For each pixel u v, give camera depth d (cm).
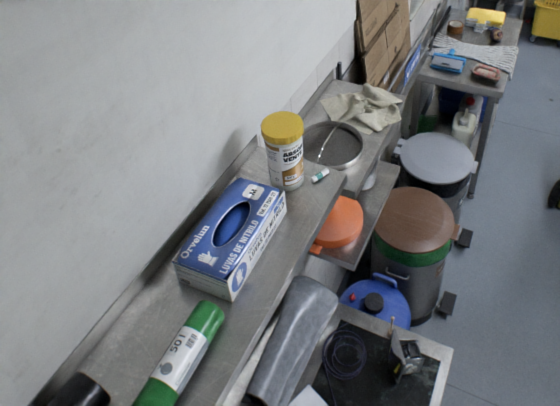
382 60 198.2
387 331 158.9
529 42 463.8
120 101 81.6
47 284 76.2
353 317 162.9
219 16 101.9
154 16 84.3
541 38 469.1
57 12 66.9
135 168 88.8
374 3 190.1
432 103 356.7
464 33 308.0
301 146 113.0
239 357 87.1
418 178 245.3
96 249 84.4
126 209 89.1
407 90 217.8
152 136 91.1
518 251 281.4
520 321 248.6
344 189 131.8
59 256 77.2
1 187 65.3
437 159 251.5
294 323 148.5
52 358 80.8
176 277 100.1
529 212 303.5
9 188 66.4
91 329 87.6
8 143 64.7
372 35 191.8
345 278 261.4
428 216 222.8
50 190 72.7
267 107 131.6
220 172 116.8
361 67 190.4
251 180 111.5
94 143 78.4
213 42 102.0
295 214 112.4
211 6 98.5
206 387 83.2
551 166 334.4
